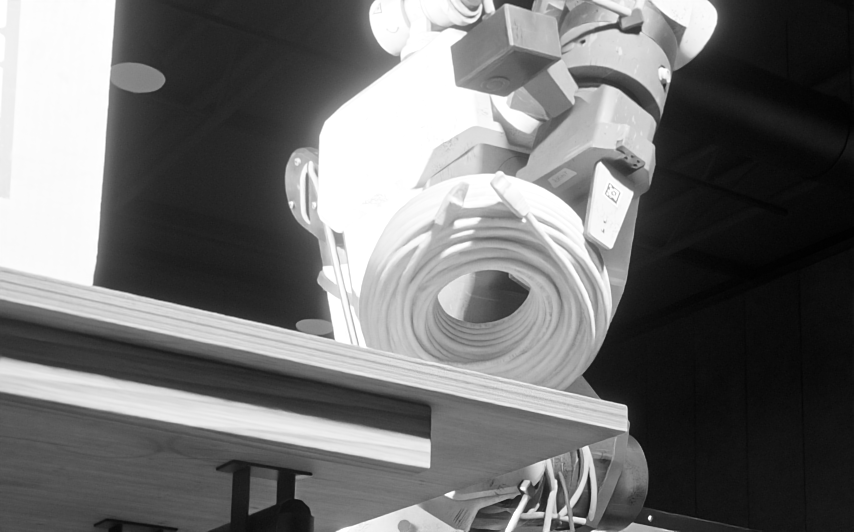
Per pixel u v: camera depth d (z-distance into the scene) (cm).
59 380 82.7
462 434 102.5
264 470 110.9
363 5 1271.3
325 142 174.5
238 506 110.2
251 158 1965.4
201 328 85.3
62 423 100.7
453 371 94.5
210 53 1715.7
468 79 111.9
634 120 112.5
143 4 1620.3
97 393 83.8
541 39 110.0
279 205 2102.2
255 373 89.5
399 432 94.5
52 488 117.6
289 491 111.8
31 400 82.0
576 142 110.9
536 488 165.5
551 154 113.2
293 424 90.4
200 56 1722.1
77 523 129.2
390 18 175.1
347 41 1688.8
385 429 93.9
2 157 93.7
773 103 1488.2
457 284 160.7
